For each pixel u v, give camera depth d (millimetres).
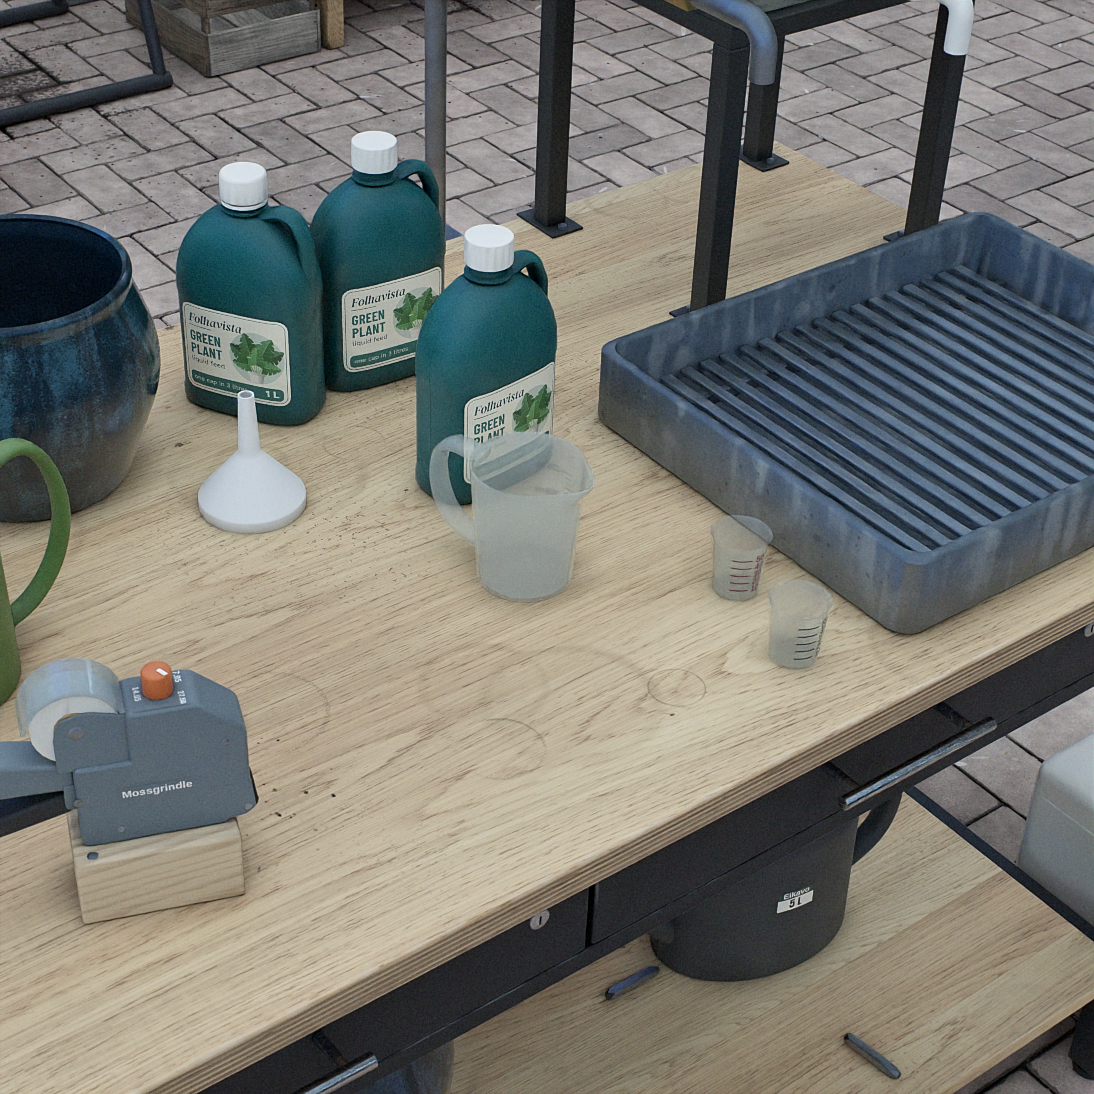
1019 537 1589
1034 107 4564
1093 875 2289
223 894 1314
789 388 1850
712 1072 2045
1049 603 1611
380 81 4553
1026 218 4101
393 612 1572
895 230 2137
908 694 1515
